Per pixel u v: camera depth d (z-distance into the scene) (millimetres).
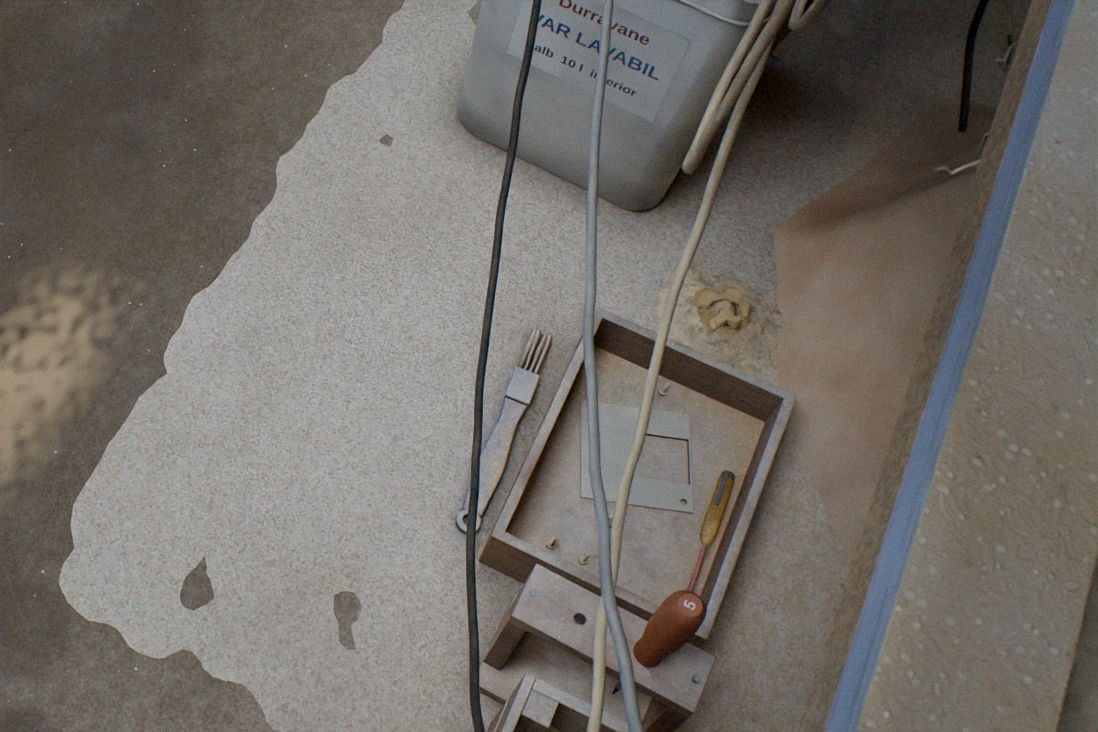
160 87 1540
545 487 1317
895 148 1535
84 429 1338
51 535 1286
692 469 1332
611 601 820
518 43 1386
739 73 928
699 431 1352
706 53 1274
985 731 370
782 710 1234
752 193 1499
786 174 1513
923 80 1585
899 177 1494
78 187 1472
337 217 1464
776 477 1341
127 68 1551
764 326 1413
